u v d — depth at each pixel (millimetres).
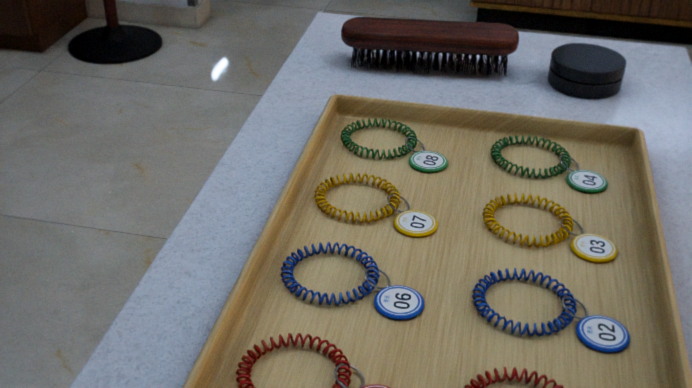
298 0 3391
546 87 775
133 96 2631
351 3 3375
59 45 2956
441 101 746
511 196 609
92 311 1773
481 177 630
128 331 485
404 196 606
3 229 2016
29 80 2712
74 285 1844
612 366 464
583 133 674
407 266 536
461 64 800
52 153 2324
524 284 524
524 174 628
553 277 530
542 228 576
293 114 718
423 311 500
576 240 559
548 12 3095
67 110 2542
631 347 477
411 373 456
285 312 496
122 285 1848
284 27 3143
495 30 778
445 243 558
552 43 864
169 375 457
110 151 2340
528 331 484
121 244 1975
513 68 809
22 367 1631
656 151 678
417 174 632
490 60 824
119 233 2012
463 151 663
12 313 1763
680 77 800
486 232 570
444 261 542
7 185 2181
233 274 532
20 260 1915
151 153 2335
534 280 520
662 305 497
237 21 3184
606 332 483
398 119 701
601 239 561
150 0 3096
